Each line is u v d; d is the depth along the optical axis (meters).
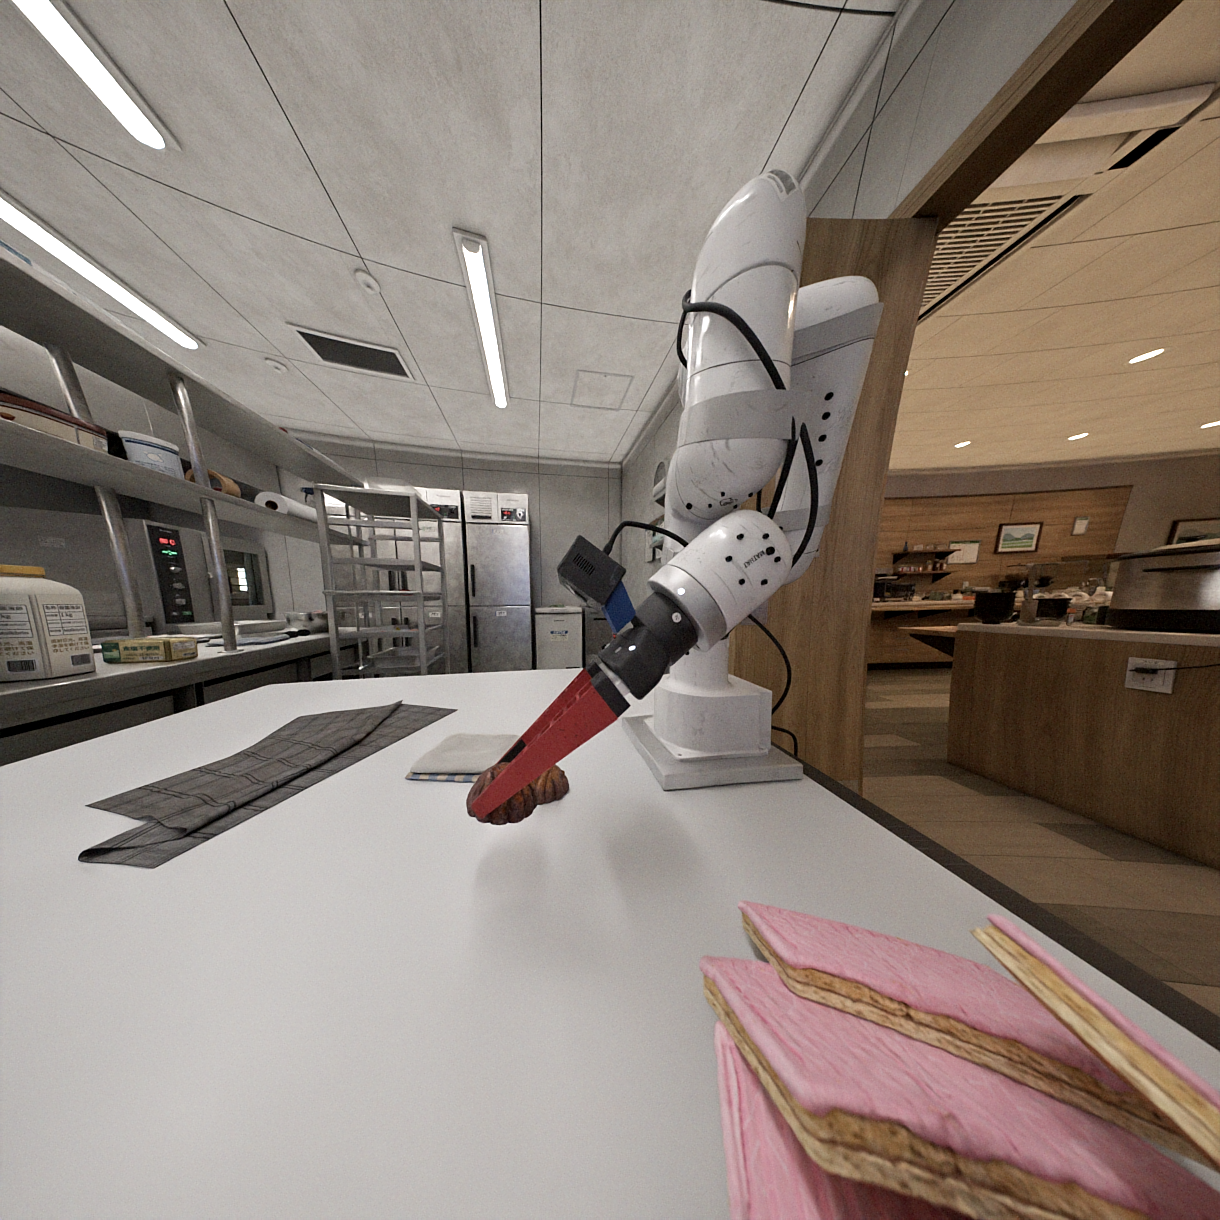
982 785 1.908
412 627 1.944
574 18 1.207
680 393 0.379
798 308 0.321
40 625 0.866
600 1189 0.147
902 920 0.246
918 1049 0.157
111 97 1.480
